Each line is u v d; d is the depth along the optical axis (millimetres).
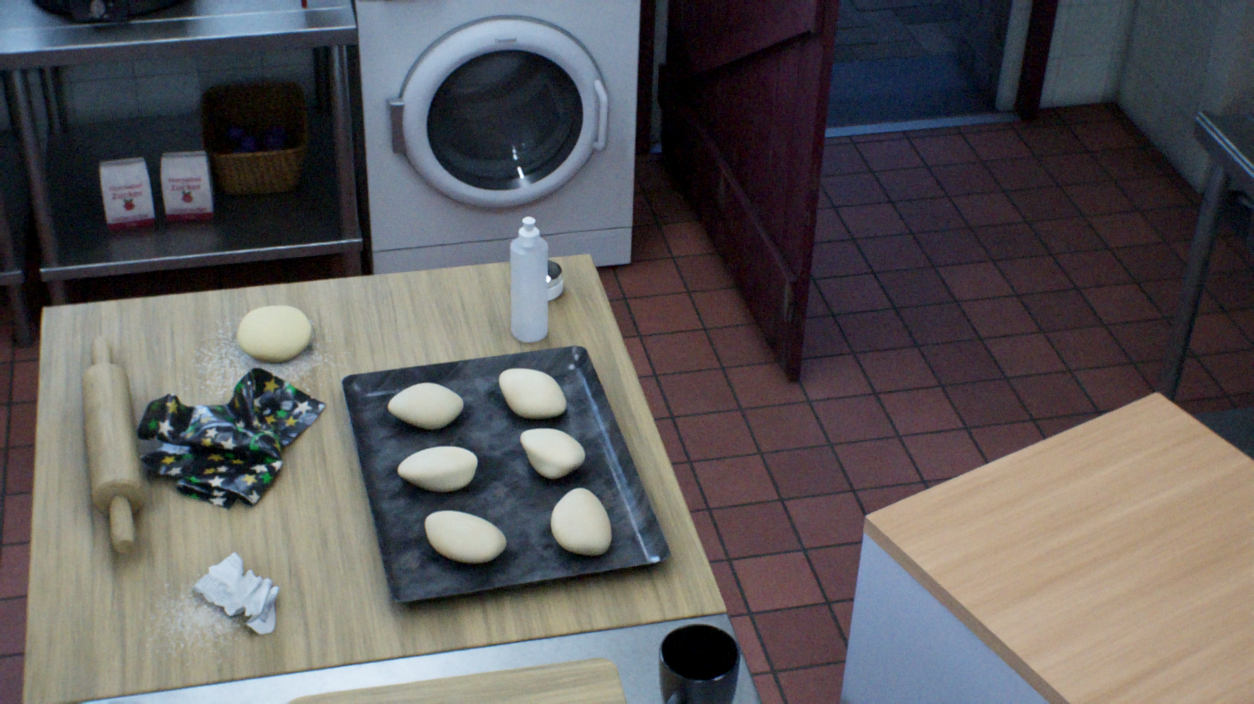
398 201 4065
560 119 4113
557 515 2175
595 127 4011
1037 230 4503
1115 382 4006
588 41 3936
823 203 4578
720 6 4089
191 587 2113
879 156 4776
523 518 2220
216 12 3722
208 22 3684
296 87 4327
